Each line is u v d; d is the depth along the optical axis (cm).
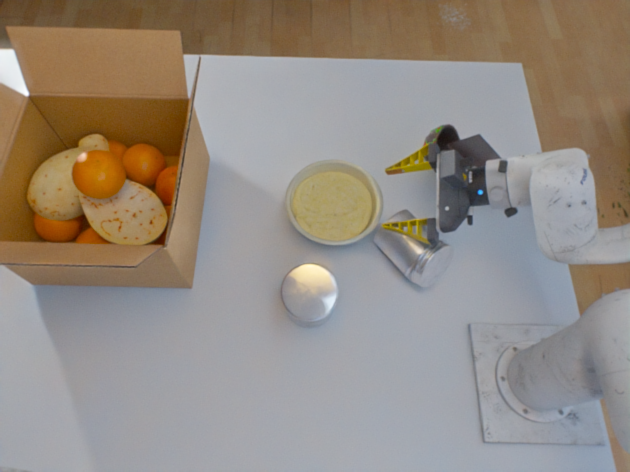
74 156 81.1
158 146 93.3
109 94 80.7
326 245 88.7
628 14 243.9
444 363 79.4
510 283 85.8
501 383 76.1
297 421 75.2
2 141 75.8
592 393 59.4
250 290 84.6
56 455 72.7
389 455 73.2
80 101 82.1
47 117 86.1
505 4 246.2
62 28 74.7
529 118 102.4
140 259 60.8
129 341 80.4
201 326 81.7
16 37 75.6
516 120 102.1
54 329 81.2
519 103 104.2
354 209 86.8
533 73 225.4
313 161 96.9
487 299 84.4
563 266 87.3
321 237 84.5
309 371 78.6
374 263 87.2
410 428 74.9
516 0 247.6
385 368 78.9
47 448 73.1
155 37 75.3
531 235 90.0
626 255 60.9
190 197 81.7
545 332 80.9
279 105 103.2
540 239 65.7
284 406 76.1
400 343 80.8
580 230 61.6
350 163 88.9
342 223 85.3
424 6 244.9
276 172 95.6
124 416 75.2
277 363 79.1
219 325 81.8
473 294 84.8
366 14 241.8
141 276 79.1
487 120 102.0
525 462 73.0
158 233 77.2
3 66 107.3
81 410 75.5
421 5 245.2
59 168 79.2
